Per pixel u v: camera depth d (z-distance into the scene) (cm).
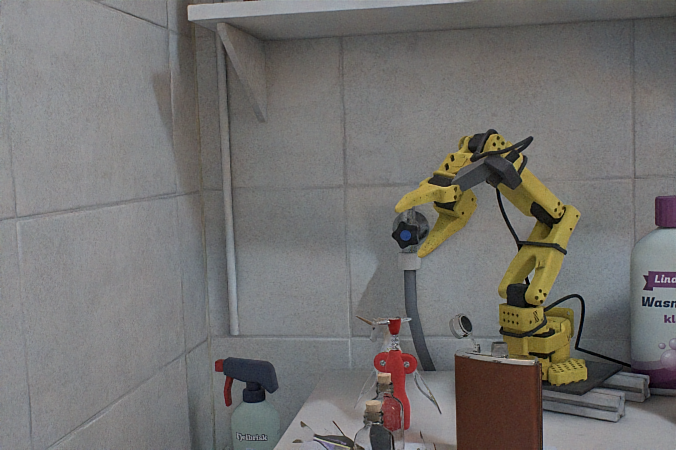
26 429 83.1
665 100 123.4
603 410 102.3
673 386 110.5
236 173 135.5
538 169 127.4
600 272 127.3
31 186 85.0
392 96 130.1
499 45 126.6
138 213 111.6
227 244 134.9
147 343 113.6
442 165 102.5
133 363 108.9
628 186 125.4
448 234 99.3
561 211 105.8
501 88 127.2
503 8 109.0
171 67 124.9
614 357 128.1
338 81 131.3
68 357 91.9
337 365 135.7
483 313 130.9
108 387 101.5
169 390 121.3
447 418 105.4
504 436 88.3
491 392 88.7
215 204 136.6
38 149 86.5
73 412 92.7
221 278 137.6
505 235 129.2
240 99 134.2
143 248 113.0
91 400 97.0
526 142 93.5
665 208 110.1
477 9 109.0
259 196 135.2
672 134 123.6
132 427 108.2
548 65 125.7
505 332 106.3
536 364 86.6
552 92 126.0
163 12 122.1
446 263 131.1
